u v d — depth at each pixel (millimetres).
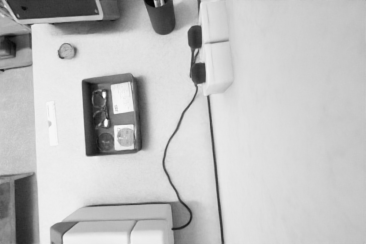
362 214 63
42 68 482
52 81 476
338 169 72
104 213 383
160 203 426
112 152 436
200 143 421
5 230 1253
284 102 106
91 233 307
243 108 184
